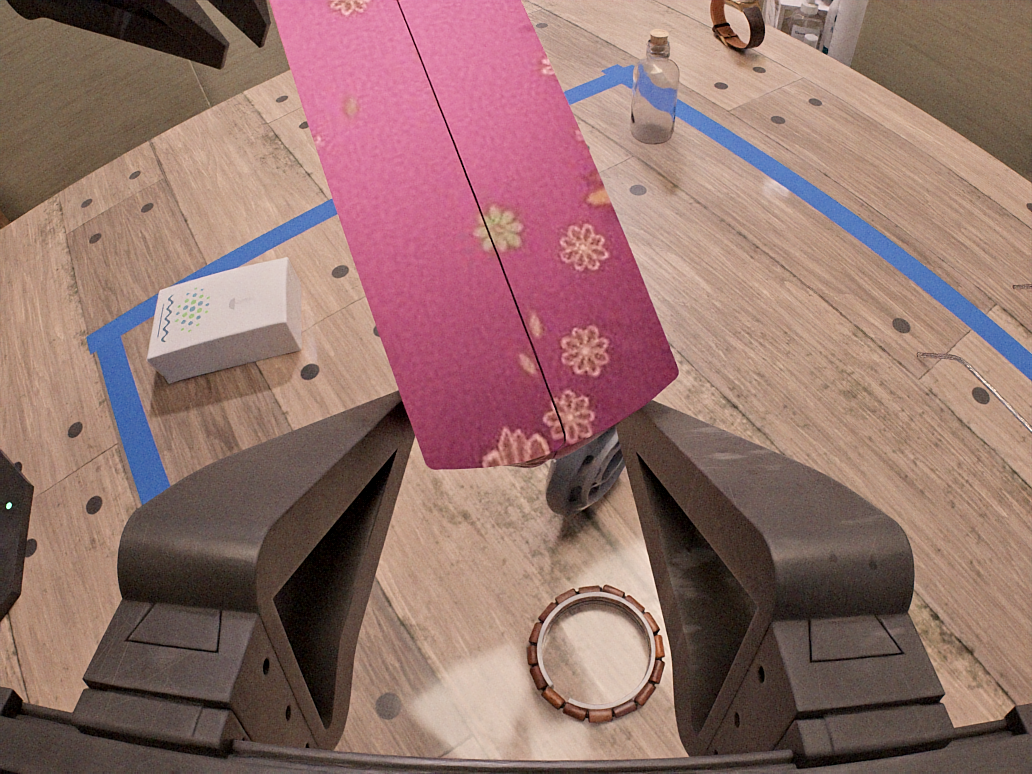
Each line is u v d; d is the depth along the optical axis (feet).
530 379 0.376
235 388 1.451
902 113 1.841
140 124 3.107
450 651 1.100
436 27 0.391
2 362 1.589
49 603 1.192
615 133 1.841
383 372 1.436
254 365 1.482
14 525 1.265
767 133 1.801
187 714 0.202
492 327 0.376
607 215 0.395
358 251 0.368
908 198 1.618
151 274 1.702
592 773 0.204
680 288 1.495
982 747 0.188
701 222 1.610
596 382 0.382
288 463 0.309
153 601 0.237
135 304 1.643
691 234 1.589
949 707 0.950
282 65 4.119
